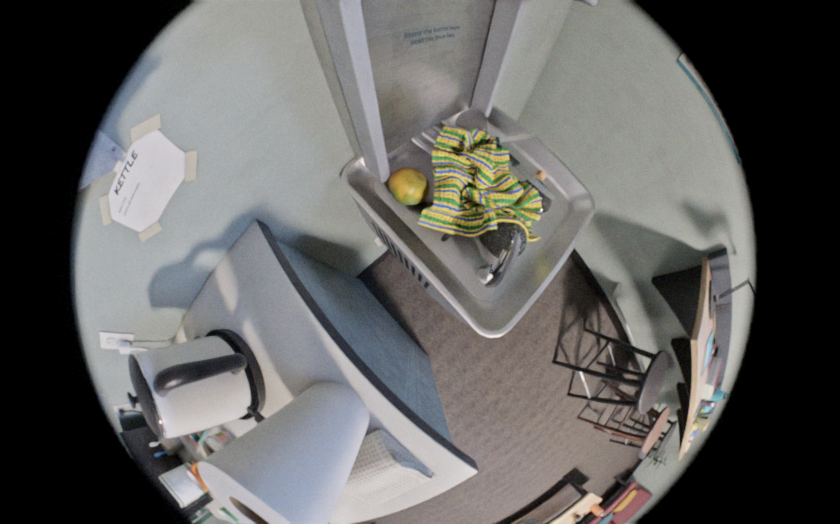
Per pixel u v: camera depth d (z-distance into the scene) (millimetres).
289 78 168
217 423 149
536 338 1121
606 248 879
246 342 275
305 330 282
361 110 214
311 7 77
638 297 779
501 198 348
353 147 355
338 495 96
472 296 388
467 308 350
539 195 377
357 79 163
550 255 383
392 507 209
